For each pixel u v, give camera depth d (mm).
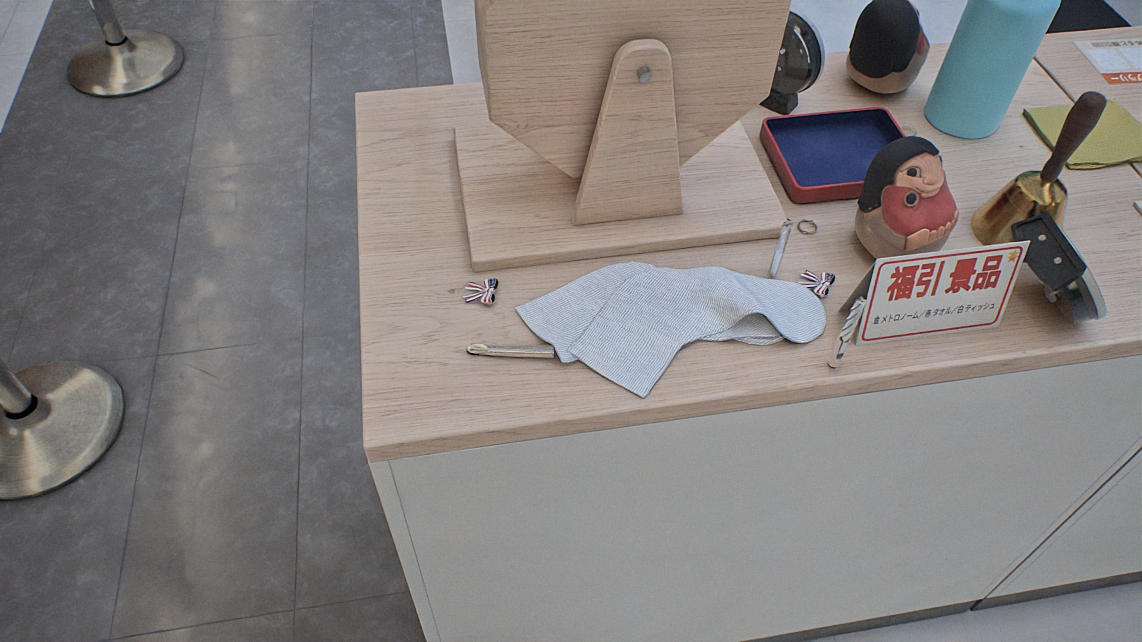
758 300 837
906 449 925
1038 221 797
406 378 781
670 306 835
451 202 933
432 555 921
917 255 761
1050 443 980
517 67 756
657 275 861
